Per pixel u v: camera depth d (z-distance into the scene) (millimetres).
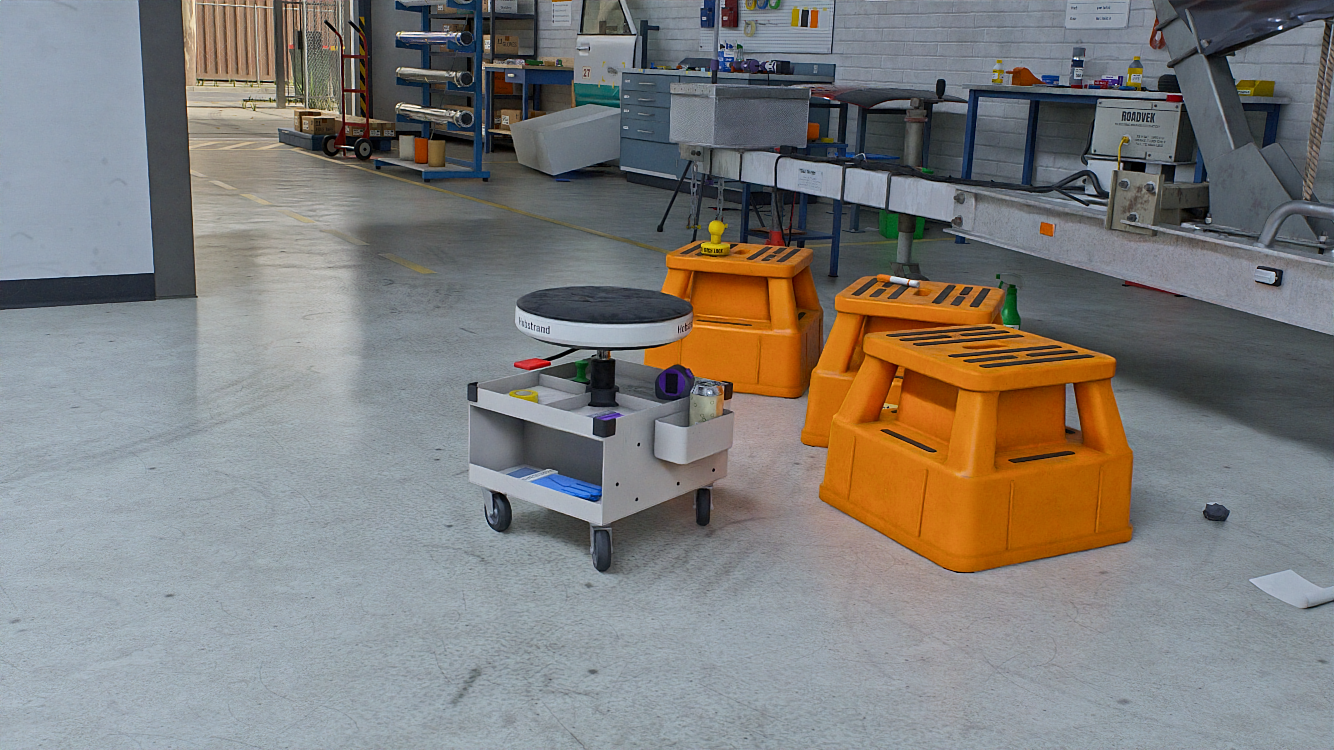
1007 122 7548
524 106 11755
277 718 1801
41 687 1861
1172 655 2113
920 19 8090
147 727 1764
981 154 7749
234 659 1970
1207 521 2771
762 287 3736
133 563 2319
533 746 1755
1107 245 3473
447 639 2066
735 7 9718
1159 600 2336
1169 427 3519
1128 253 3399
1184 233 3156
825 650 2081
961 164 7900
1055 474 2491
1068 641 2150
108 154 4524
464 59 14260
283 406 3378
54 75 4378
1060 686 1989
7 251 4421
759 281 3735
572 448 2562
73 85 4416
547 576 2334
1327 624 2260
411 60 13939
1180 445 3347
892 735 1822
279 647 2015
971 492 2401
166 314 4472
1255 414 3696
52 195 4457
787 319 3645
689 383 2552
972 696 1946
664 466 2450
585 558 2426
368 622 2116
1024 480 2454
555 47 12418
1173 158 3647
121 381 3563
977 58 7705
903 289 3289
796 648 2084
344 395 3510
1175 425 3542
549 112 12658
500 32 13463
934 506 2468
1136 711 1920
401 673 1947
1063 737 1835
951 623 2202
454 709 1846
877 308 3121
